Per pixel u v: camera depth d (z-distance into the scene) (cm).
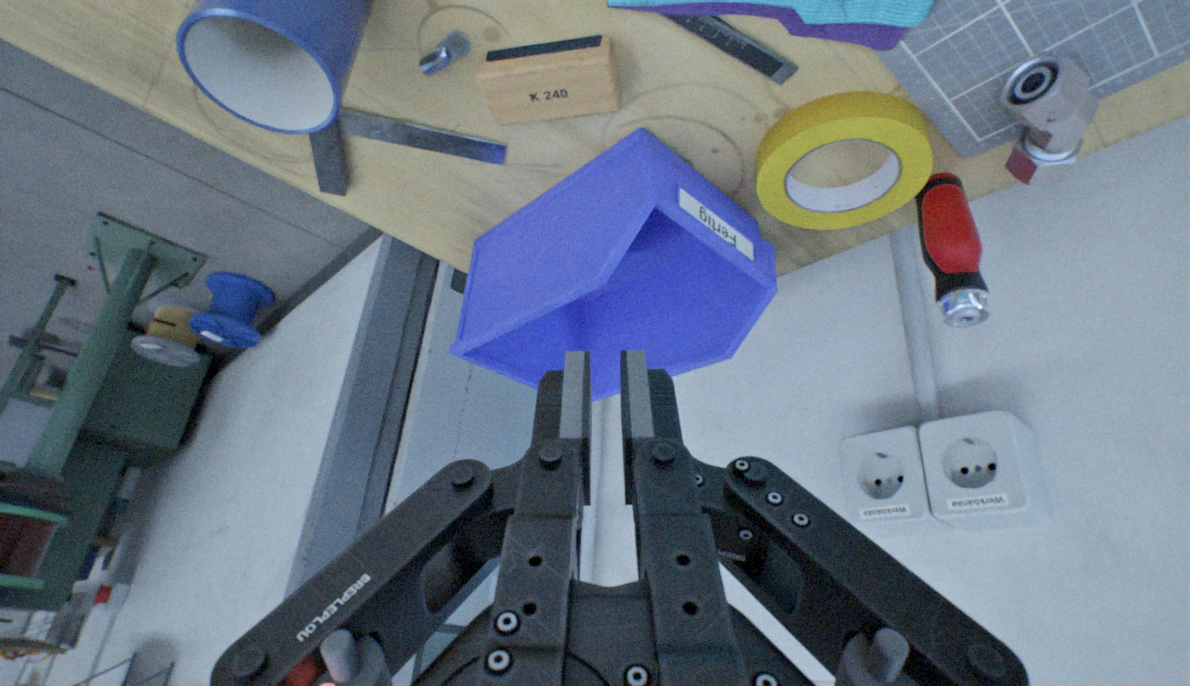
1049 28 38.0
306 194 197.6
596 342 65.8
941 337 58.2
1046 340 51.8
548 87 42.4
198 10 31.2
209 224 216.4
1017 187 58.1
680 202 45.6
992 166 48.6
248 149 53.8
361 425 164.7
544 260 51.0
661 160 45.6
